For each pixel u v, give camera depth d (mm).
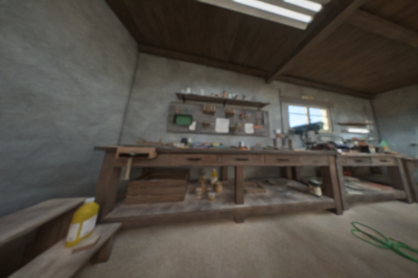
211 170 1287
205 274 444
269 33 1113
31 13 589
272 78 1551
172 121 1279
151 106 1295
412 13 873
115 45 1071
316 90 1873
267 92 1663
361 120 1946
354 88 1909
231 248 558
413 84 1669
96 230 492
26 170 599
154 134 1242
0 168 526
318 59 1376
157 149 660
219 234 641
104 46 969
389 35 971
